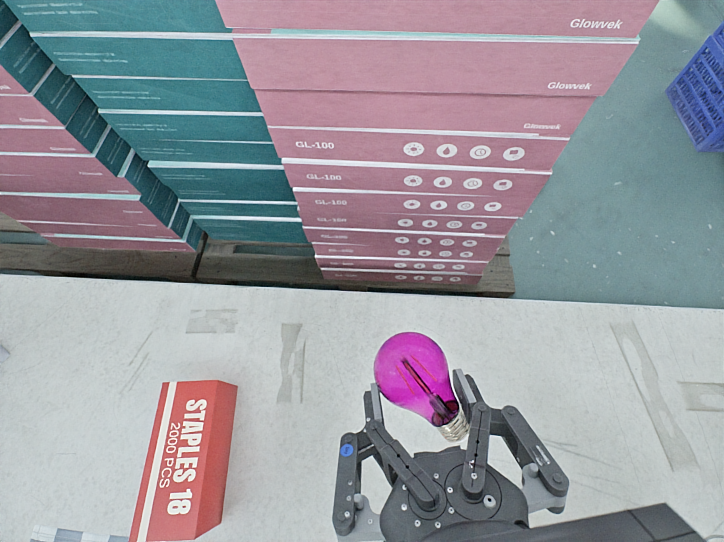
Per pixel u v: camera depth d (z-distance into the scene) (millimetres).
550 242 1401
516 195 727
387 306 549
